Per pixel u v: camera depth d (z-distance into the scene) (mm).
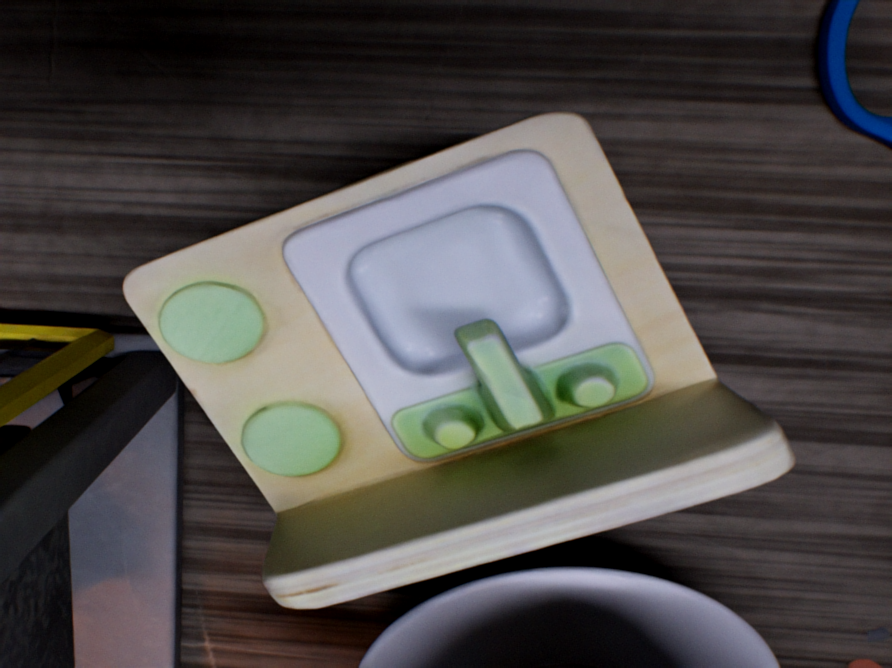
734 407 156
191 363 181
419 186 161
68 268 270
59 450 177
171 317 174
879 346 258
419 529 157
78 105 251
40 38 245
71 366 213
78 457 183
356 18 236
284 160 252
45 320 277
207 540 304
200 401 184
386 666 271
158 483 283
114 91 249
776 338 260
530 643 261
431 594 304
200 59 243
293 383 181
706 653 259
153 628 306
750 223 248
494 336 154
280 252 170
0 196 263
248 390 182
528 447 174
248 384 182
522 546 151
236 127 250
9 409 179
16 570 161
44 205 263
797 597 292
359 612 310
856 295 253
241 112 248
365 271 178
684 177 244
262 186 255
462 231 174
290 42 240
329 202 166
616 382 169
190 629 319
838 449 271
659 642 258
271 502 192
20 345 234
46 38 245
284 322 176
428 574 155
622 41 233
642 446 155
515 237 173
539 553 294
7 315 278
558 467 160
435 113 244
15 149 257
